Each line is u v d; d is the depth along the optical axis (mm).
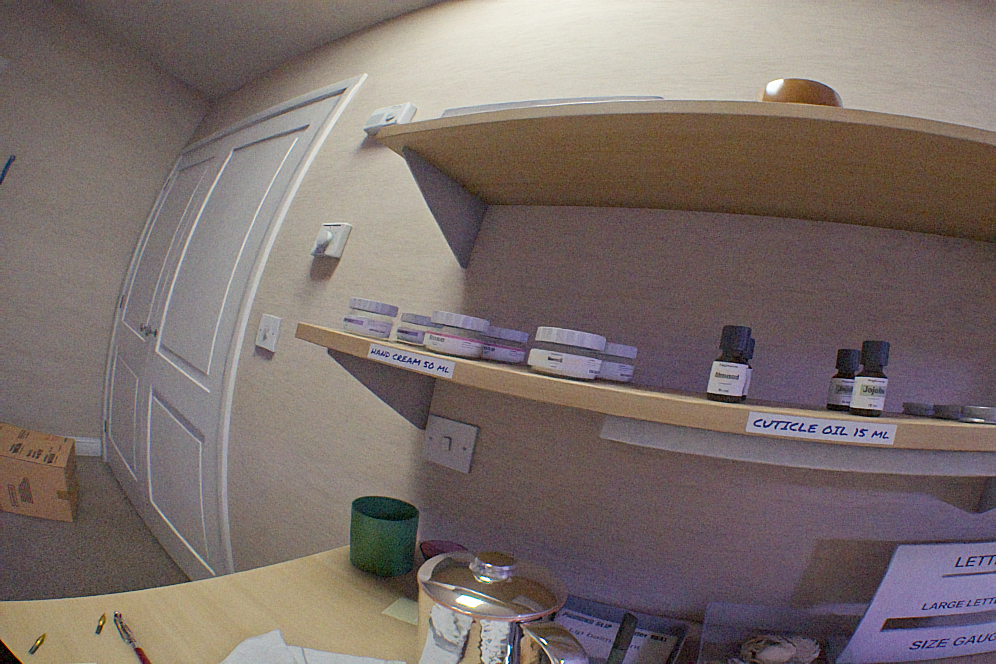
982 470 222
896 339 462
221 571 644
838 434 247
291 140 989
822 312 497
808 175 415
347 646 228
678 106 351
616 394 294
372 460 599
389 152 795
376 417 618
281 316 754
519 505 521
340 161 845
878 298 482
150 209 1361
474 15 916
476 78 798
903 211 440
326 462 624
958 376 425
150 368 959
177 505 764
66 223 915
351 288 709
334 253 722
